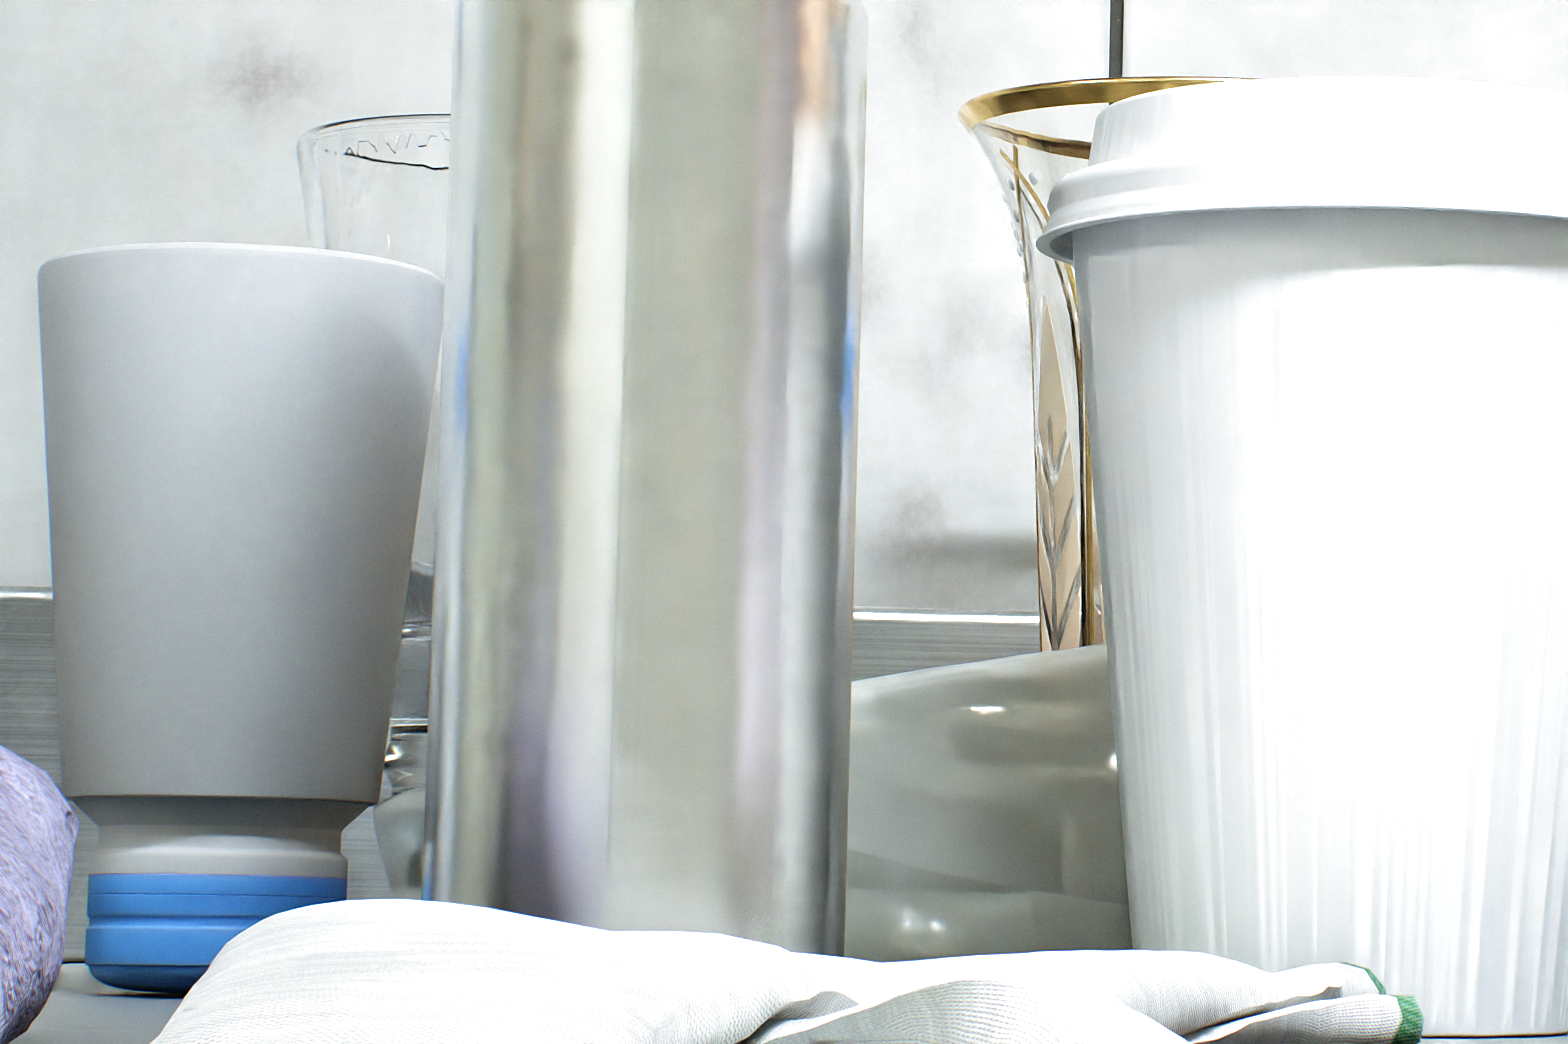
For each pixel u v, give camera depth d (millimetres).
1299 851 618
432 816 622
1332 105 622
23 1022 445
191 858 685
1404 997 563
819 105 630
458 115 634
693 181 617
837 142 633
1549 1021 630
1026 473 919
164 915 684
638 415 612
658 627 609
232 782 683
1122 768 643
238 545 685
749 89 622
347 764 694
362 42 910
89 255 692
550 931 426
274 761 685
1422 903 617
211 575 684
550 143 619
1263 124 624
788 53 626
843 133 635
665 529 611
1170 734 629
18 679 871
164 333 686
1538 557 625
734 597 613
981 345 921
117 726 685
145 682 684
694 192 617
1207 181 621
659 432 612
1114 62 935
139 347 687
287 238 903
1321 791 617
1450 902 618
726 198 619
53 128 899
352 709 695
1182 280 627
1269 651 619
